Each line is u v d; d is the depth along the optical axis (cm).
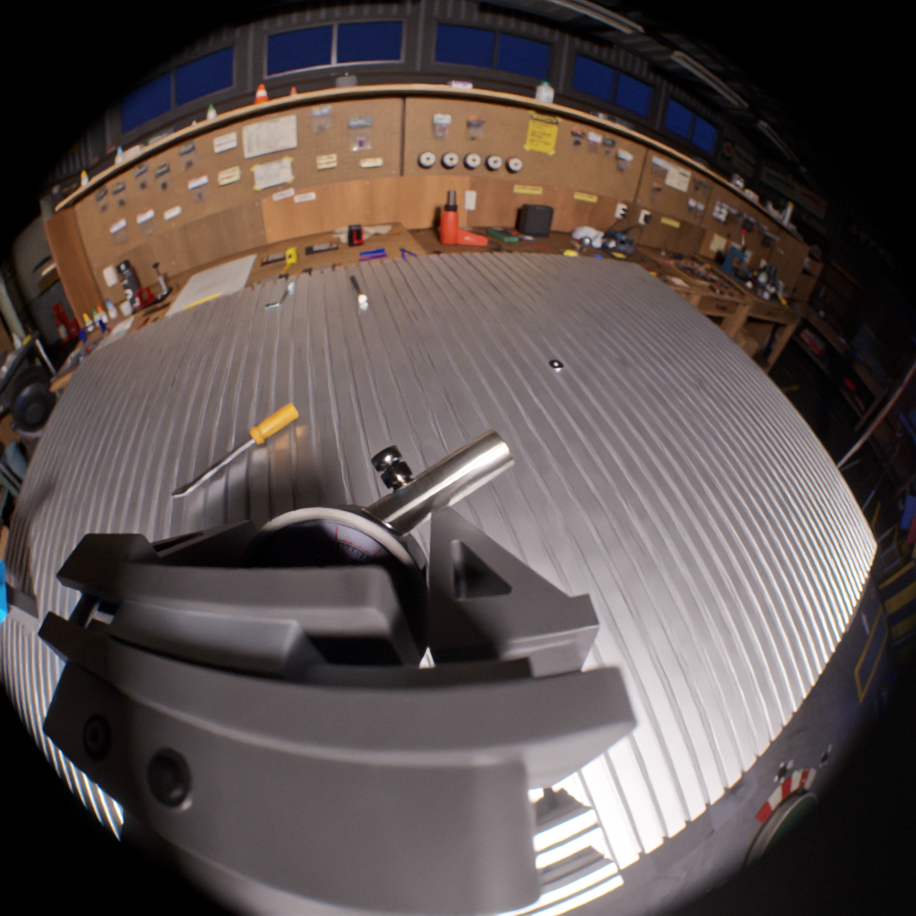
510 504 39.2
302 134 81.9
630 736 24.2
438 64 189.7
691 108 226.9
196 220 91.6
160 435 42.2
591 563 35.2
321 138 86.3
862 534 37.1
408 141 98.4
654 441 46.8
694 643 30.2
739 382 61.2
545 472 42.1
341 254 101.4
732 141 262.5
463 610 6.4
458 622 6.2
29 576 23.2
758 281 176.7
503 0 103.8
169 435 43.2
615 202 140.0
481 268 78.9
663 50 124.3
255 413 45.6
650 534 37.5
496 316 63.8
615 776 21.5
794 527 38.4
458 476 9.1
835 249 236.8
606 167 121.4
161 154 58.6
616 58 174.2
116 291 92.9
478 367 53.5
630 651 29.3
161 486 37.0
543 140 107.0
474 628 6.0
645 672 27.8
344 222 121.3
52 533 29.3
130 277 81.2
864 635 85.6
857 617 95.1
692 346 67.0
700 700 25.2
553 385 52.2
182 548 6.4
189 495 37.7
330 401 47.5
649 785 20.3
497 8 118.3
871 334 217.5
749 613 30.7
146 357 55.2
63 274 57.6
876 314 203.3
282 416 42.3
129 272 79.5
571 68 199.1
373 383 51.8
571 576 34.3
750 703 23.6
